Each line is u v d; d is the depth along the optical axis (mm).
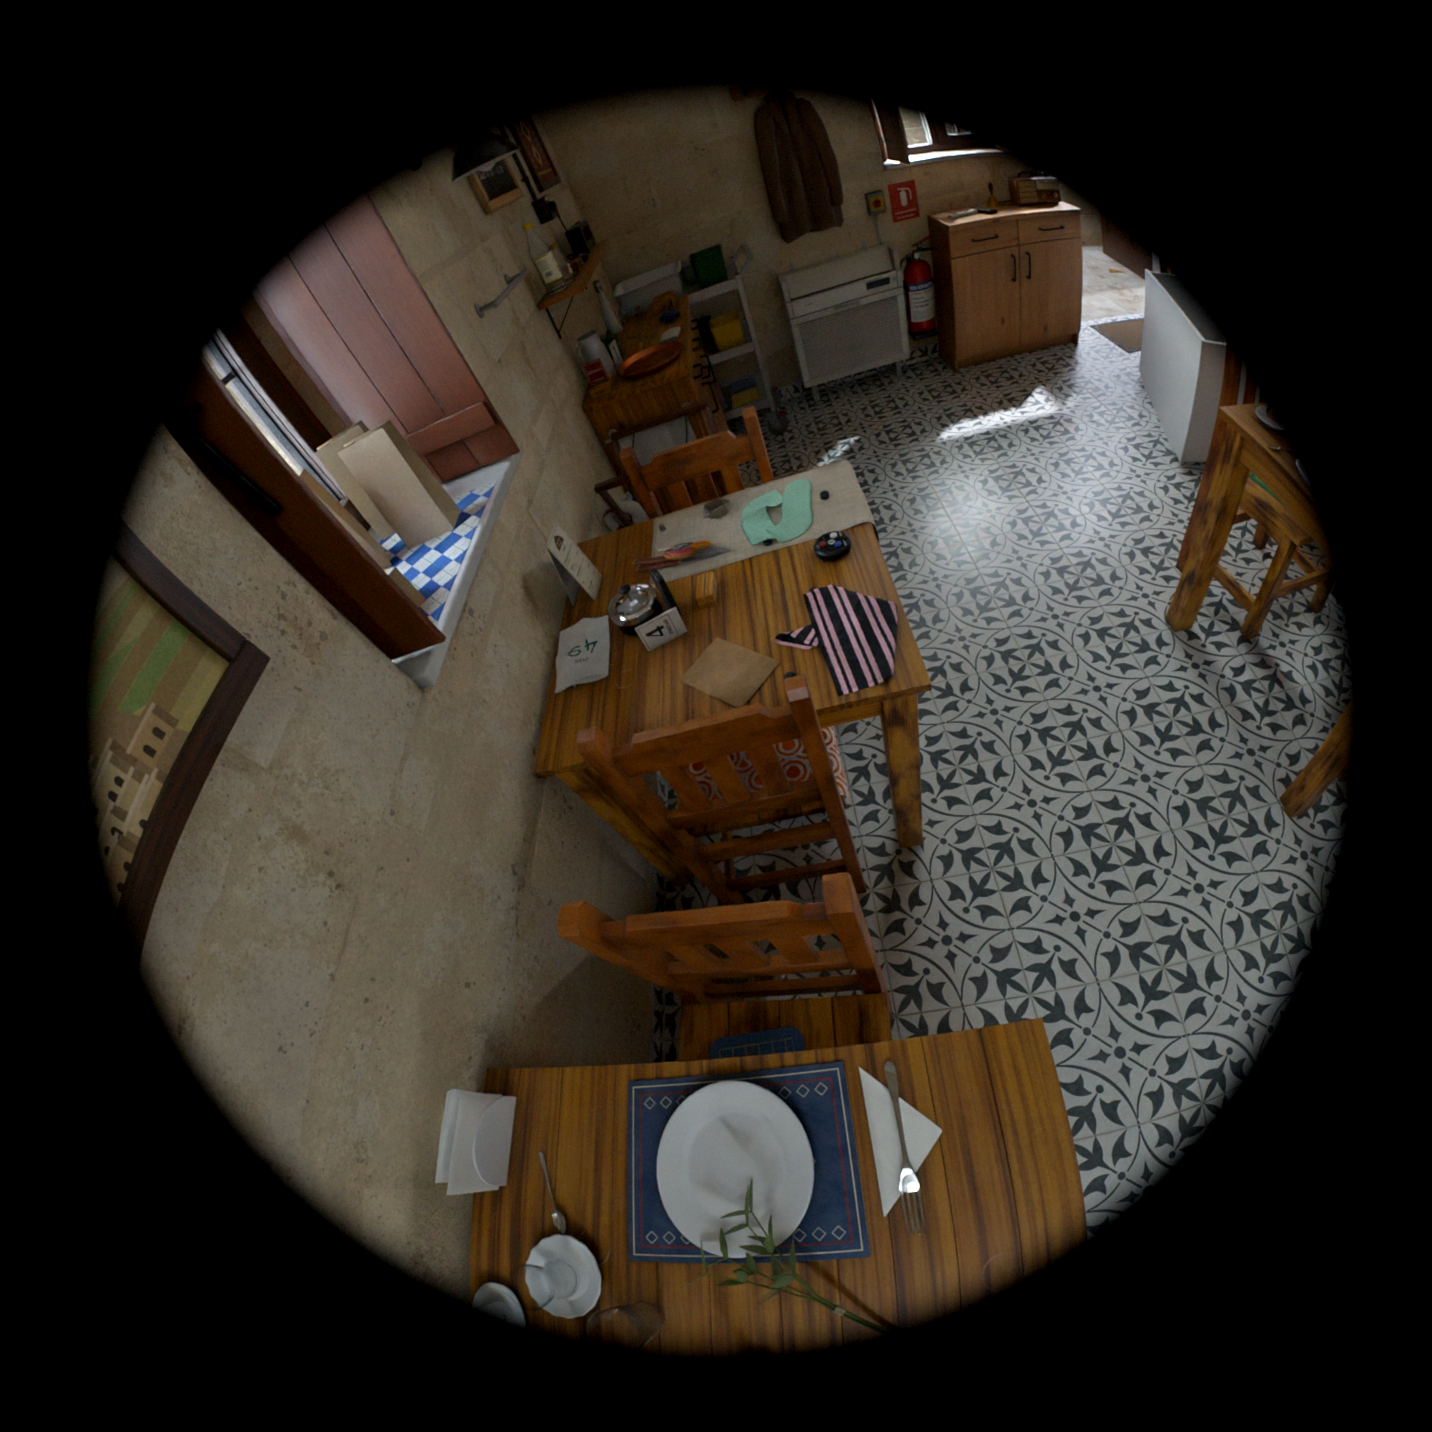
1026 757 1600
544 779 1209
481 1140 673
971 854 1493
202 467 616
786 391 3345
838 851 1619
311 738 673
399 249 934
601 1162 680
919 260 2676
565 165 2335
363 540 1118
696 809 1110
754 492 1476
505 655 1165
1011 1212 520
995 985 1291
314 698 692
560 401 1776
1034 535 2093
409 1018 716
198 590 551
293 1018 554
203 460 609
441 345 1093
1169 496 1993
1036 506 2182
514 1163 706
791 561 1263
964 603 2006
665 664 1195
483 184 1422
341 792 702
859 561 1193
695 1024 1040
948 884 1468
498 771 1055
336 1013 612
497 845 1001
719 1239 570
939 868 1500
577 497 1750
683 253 2723
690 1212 603
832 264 2713
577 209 2485
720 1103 669
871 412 2992
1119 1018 1157
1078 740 1576
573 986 1129
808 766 1293
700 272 2479
